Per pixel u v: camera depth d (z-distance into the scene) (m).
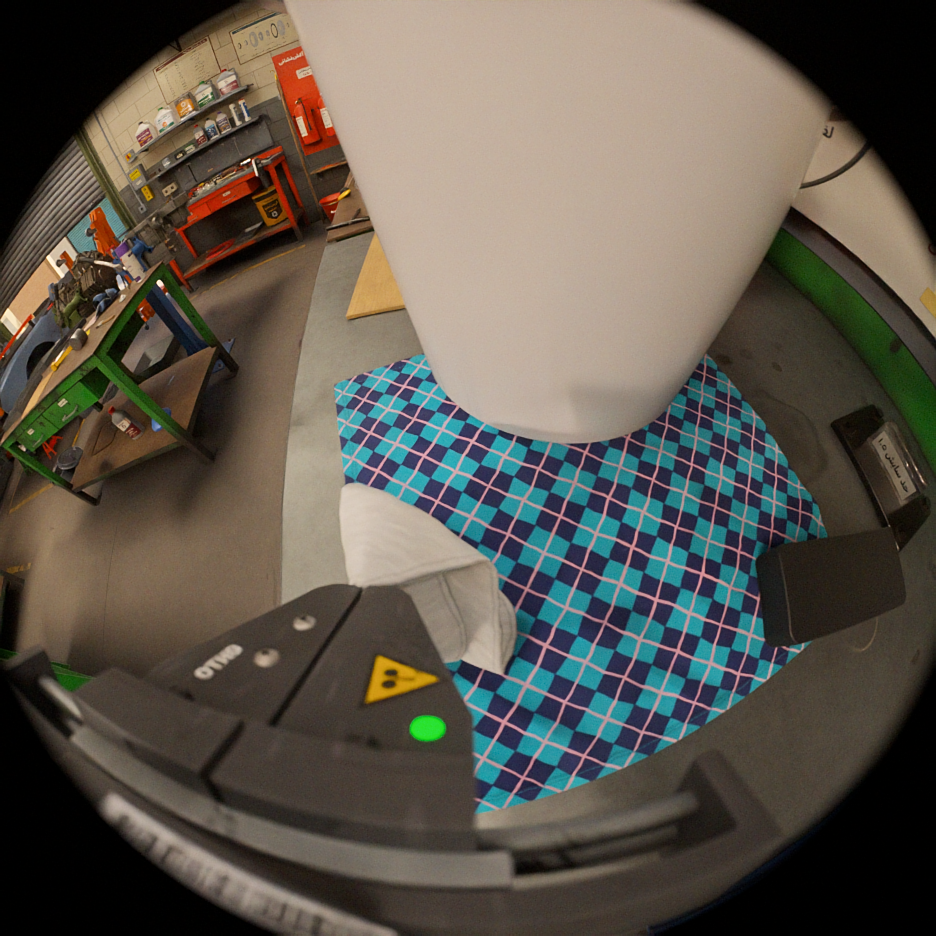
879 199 0.113
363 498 0.144
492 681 0.154
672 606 0.159
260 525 1.207
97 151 1.156
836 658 0.117
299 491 0.227
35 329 1.397
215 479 1.352
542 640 0.162
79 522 1.360
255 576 1.103
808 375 0.225
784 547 0.139
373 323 0.311
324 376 0.282
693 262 0.091
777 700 0.118
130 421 1.207
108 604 1.068
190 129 1.563
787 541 0.161
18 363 1.239
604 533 0.187
